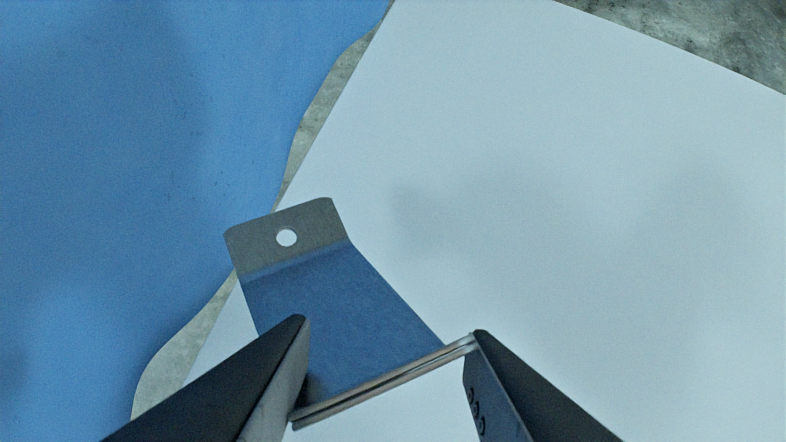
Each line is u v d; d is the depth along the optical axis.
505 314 0.458
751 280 0.481
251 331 0.442
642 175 0.529
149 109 0.266
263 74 0.390
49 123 0.207
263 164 0.438
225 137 0.355
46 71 0.193
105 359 0.353
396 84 0.565
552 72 0.583
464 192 0.510
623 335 0.453
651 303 0.467
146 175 0.289
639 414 0.423
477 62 0.584
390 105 0.552
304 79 0.505
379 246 0.482
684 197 0.519
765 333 0.457
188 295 0.412
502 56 0.590
